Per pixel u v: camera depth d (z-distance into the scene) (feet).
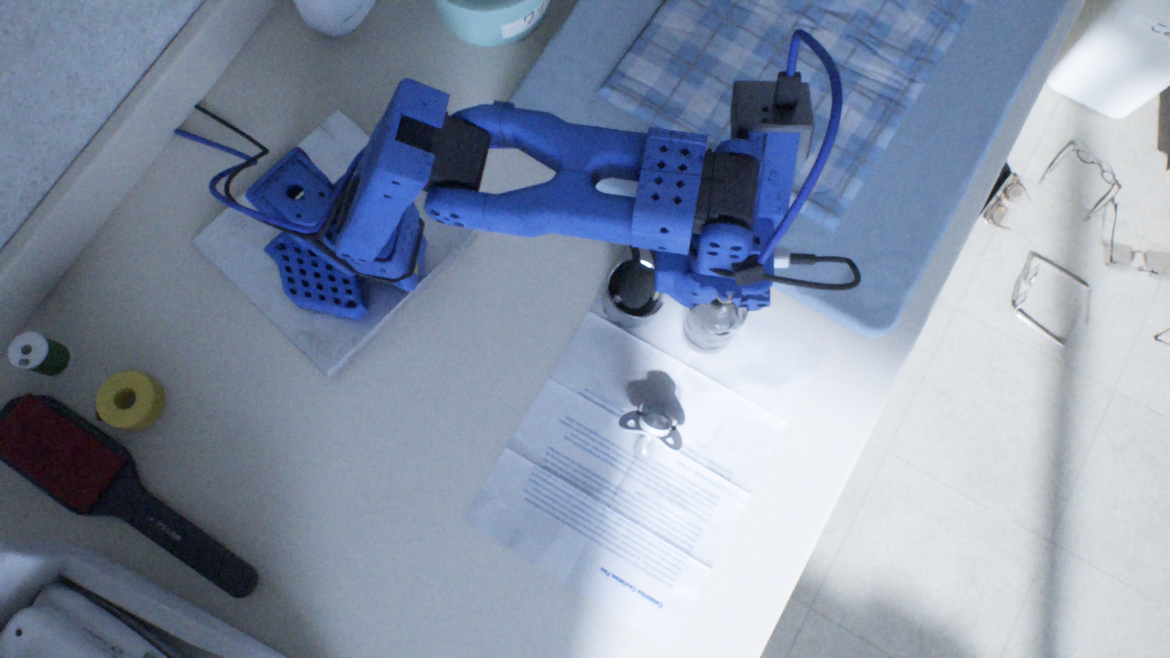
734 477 1.926
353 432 1.958
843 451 1.942
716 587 1.864
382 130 1.302
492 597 1.860
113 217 2.103
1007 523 4.611
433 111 1.276
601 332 2.018
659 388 1.982
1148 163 5.179
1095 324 4.908
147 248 2.081
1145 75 4.813
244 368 1.999
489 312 2.034
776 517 1.903
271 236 2.046
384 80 2.202
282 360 2.004
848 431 1.954
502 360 2.002
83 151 1.971
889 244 1.985
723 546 1.887
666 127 2.048
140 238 2.088
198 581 1.871
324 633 1.841
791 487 1.921
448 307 2.037
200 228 2.094
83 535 1.898
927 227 1.996
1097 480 4.671
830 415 1.964
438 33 2.239
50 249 1.976
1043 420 4.761
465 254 2.073
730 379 1.987
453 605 1.856
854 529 4.606
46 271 2.000
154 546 1.892
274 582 1.870
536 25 2.221
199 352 2.010
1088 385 4.813
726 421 1.961
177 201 2.114
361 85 2.199
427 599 1.859
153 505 1.874
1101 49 4.815
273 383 1.989
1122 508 4.630
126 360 2.005
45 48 1.754
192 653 1.764
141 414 1.918
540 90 2.097
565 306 2.037
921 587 4.525
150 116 2.048
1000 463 4.698
